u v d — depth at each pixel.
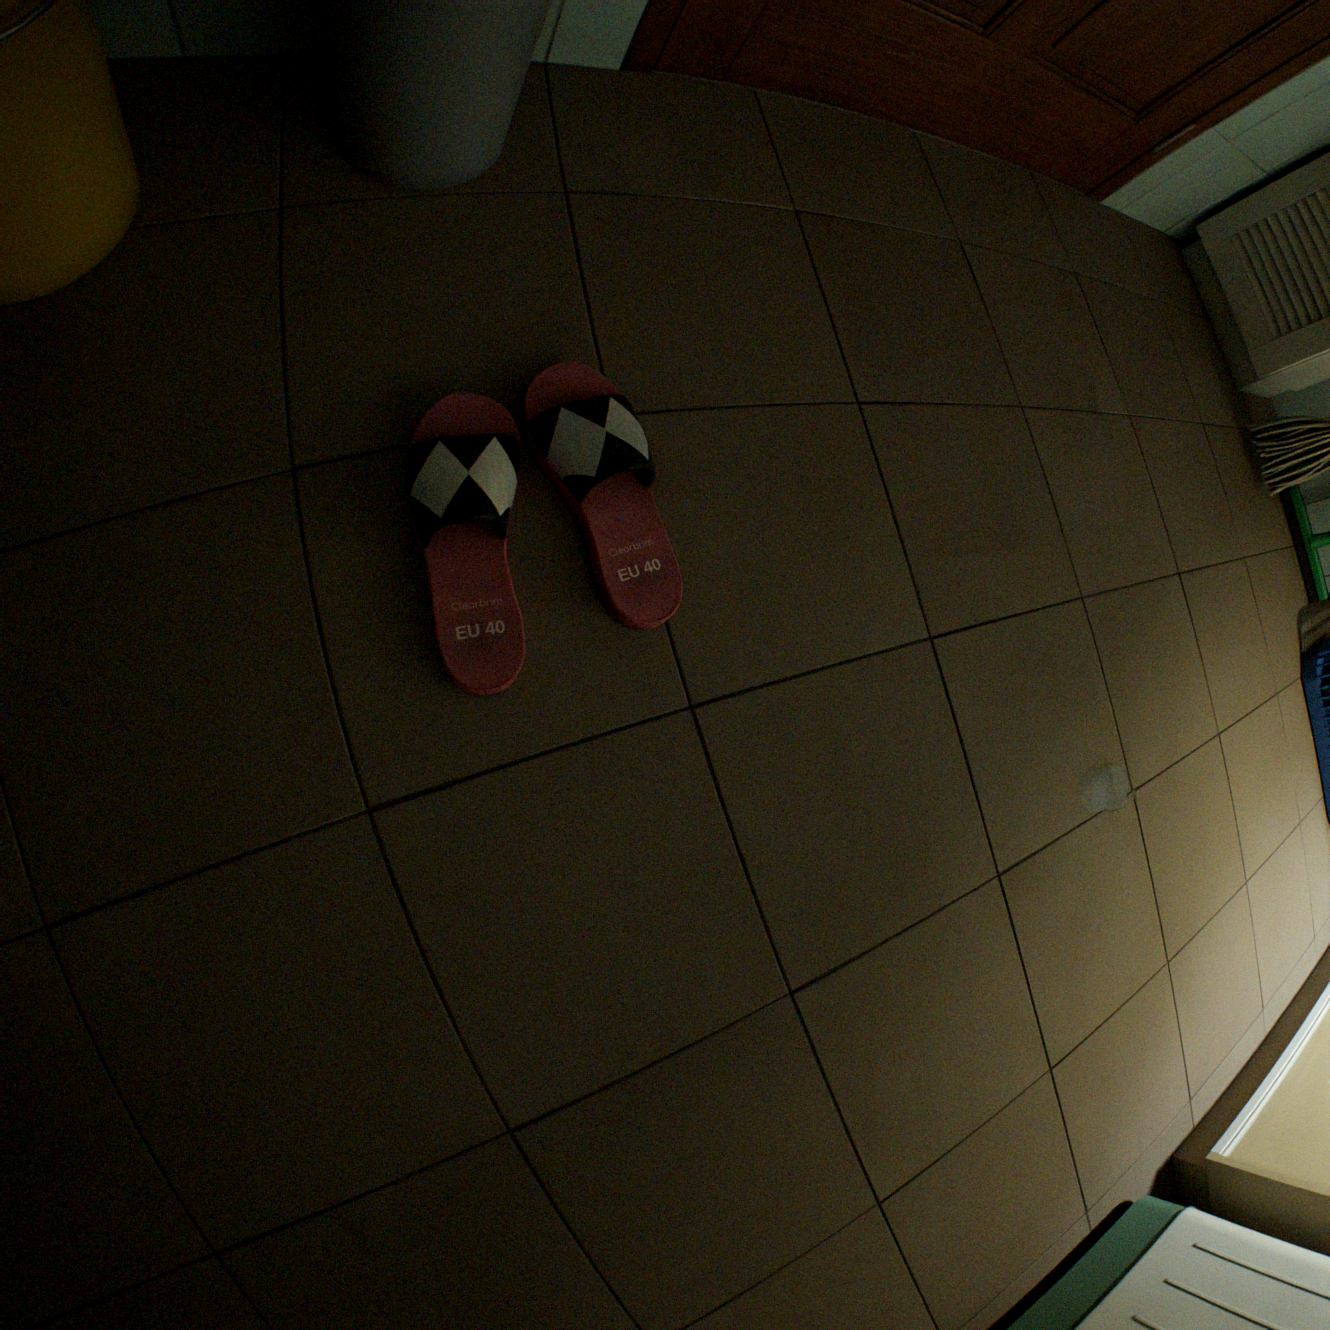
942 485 0.833
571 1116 0.521
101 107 0.217
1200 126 0.937
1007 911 0.838
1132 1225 0.871
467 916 0.495
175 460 0.361
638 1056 0.564
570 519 0.570
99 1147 0.280
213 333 0.371
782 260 0.721
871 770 0.738
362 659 0.460
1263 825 1.263
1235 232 1.222
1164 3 0.634
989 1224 0.783
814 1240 0.640
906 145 0.868
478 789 0.511
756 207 0.704
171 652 0.364
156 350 0.341
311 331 0.425
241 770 0.396
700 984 0.607
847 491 0.749
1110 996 0.944
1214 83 0.815
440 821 0.490
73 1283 0.240
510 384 0.538
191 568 0.374
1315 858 1.426
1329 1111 0.961
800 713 0.694
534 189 0.544
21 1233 0.226
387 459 0.473
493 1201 0.467
